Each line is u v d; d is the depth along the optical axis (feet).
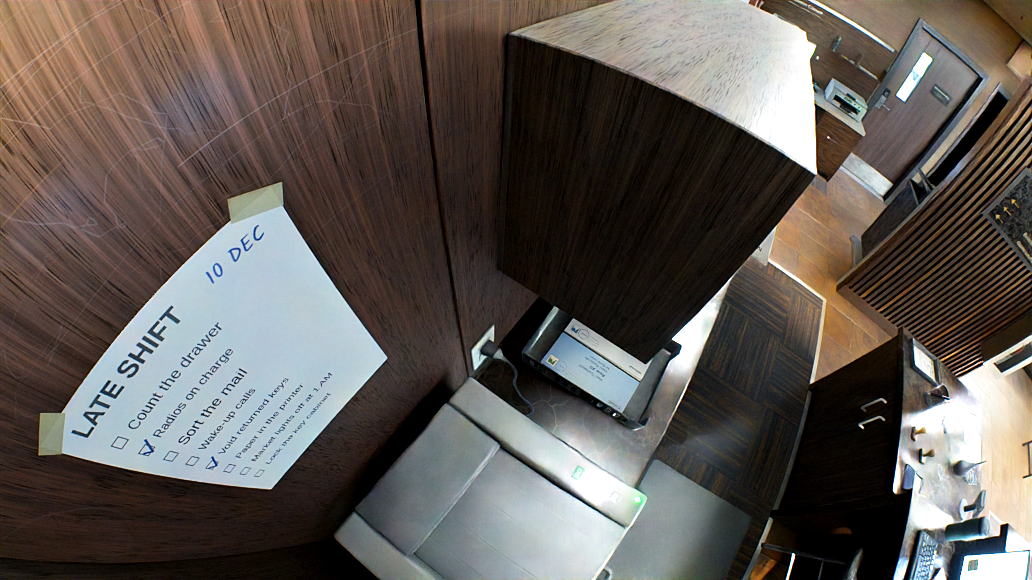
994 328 4.160
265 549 1.231
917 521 2.072
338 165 0.698
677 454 5.356
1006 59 3.376
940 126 6.824
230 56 0.377
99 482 0.419
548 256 1.517
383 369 1.399
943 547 1.819
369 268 0.991
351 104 0.631
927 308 5.559
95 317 0.359
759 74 0.916
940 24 4.681
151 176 0.368
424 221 1.097
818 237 8.392
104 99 0.248
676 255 1.084
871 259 6.245
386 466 2.117
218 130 0.432
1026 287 3.130
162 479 0.597
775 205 0.754
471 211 1.310
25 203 0.199
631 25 0.997
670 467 5.226
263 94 0.464
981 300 4.267
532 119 1.051
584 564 1.609
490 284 1.912
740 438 5.492
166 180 0.394
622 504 1.721
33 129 0.174
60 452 0.322
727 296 7.066
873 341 6.669
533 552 1.653
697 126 0.755
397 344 1.390
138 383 0.476
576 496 1.794
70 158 0.240
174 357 0.541
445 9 0.654
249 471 0.917
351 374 1.200
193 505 0.728
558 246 1.429
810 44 8.392
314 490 1.399
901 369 3.486
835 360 6.359
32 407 0.264
